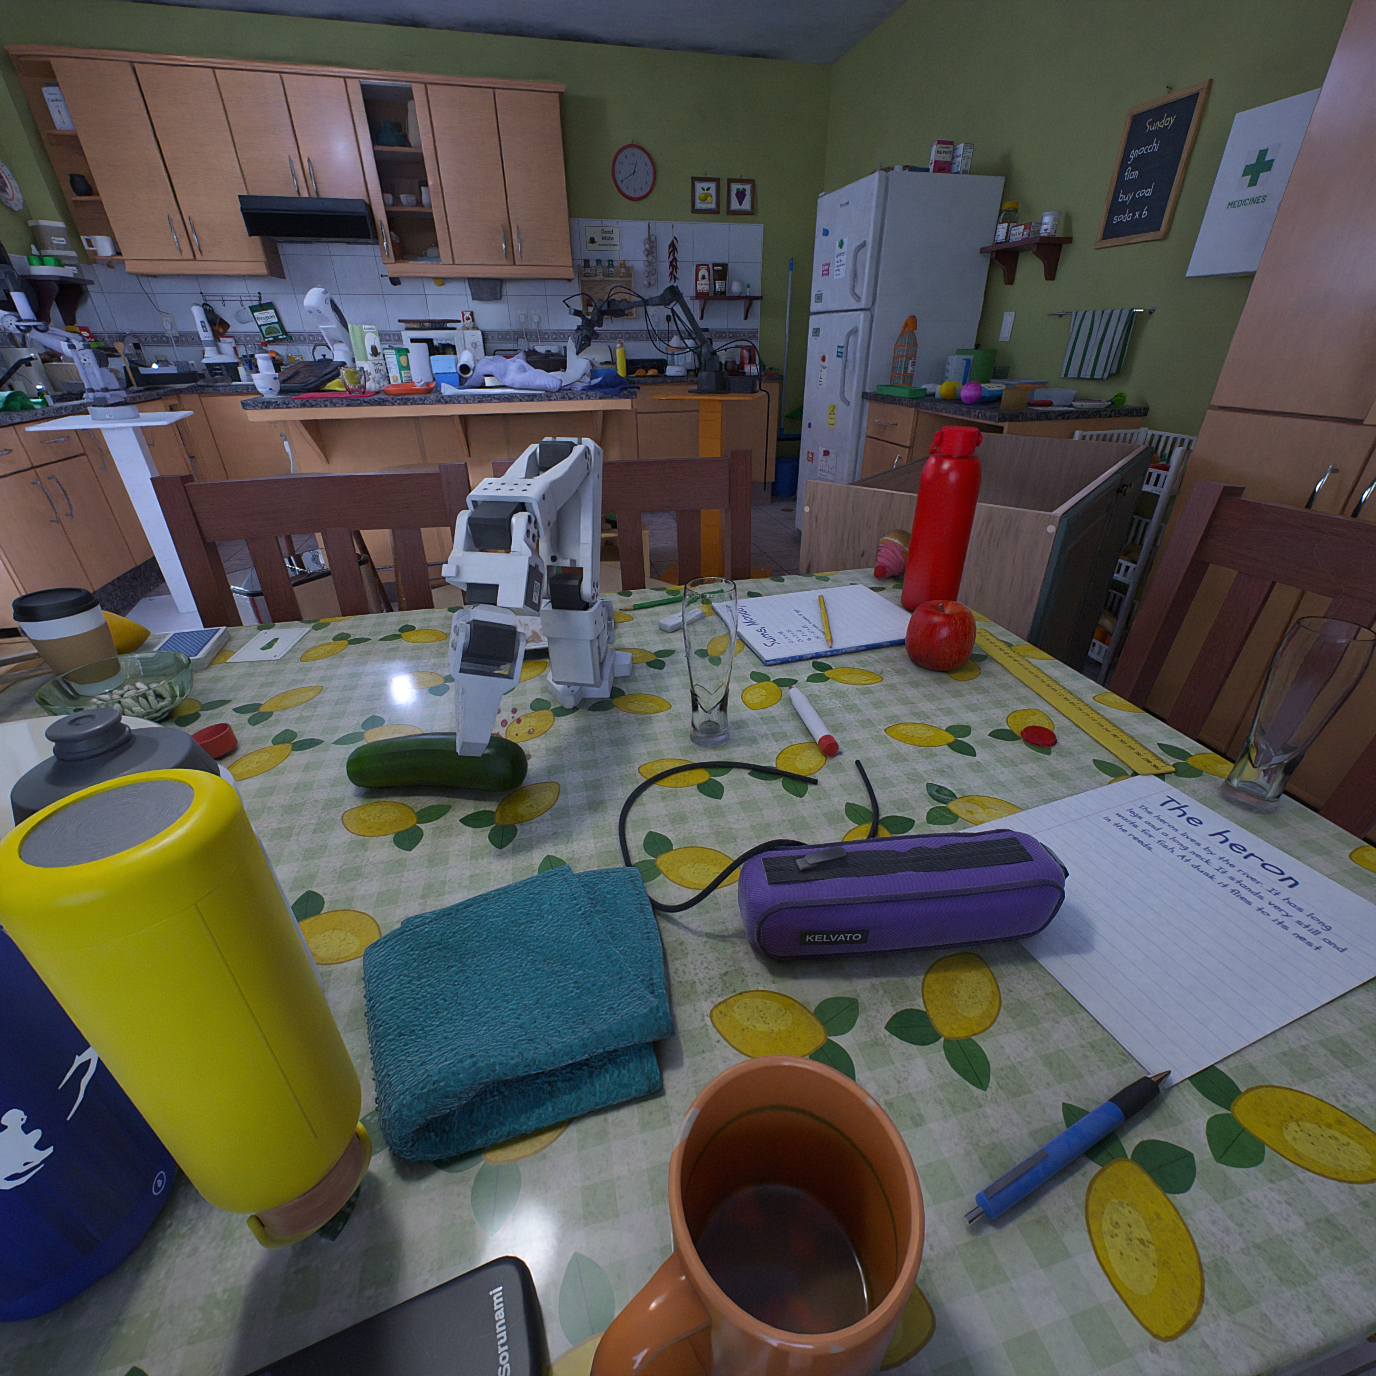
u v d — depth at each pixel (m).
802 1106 0.250
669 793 0.530
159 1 3.193
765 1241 0.262
